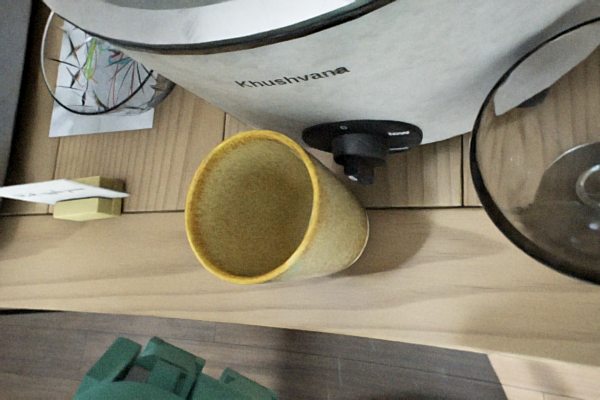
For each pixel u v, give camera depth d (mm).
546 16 204
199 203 273
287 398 1124
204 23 184
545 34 217
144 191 431
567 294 277
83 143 476
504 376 947
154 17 195
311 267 258
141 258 417
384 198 333
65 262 454
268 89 225
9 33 501
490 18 187
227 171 282
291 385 1126
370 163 290
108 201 426
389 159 337
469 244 303
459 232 307
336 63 196
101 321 1412
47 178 487
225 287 375
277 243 330
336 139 284
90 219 447
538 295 283
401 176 330
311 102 236
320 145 306
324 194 240
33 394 1459
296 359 1133
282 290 353
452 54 203
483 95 249
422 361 1013
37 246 473
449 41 193
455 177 315
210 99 273
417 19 174
